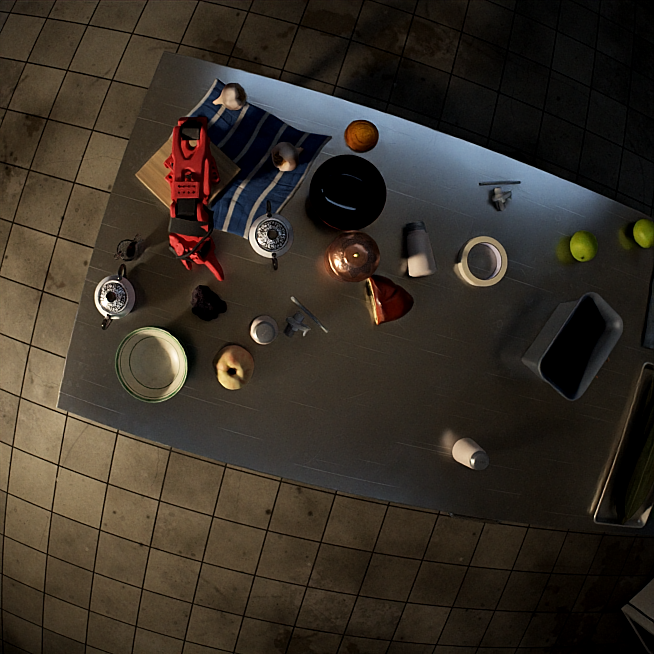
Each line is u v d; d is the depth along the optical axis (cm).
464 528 207.0
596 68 222.3
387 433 120.9
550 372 126.3
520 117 215.6
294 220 119.5
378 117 122.8
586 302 118.3
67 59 190.8
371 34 208.0
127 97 194.1
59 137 189.9
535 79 217.4
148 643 187.1
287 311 118.7
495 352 124.9
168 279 115.4
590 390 128.3
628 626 218.2
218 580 192.9
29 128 188.1
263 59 201.8
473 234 125.0
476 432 123.8
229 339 116.9
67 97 190.6
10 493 182.1
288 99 120.2
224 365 109.4
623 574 217.7
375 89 207.4
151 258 115.0
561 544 213.1
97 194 191.7
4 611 177.6
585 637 214.5
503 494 124.3
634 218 131.6
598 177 219.9
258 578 195.1
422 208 123.5
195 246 97.2
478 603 207.1
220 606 192.4
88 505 186.9
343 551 200.1
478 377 124.2
